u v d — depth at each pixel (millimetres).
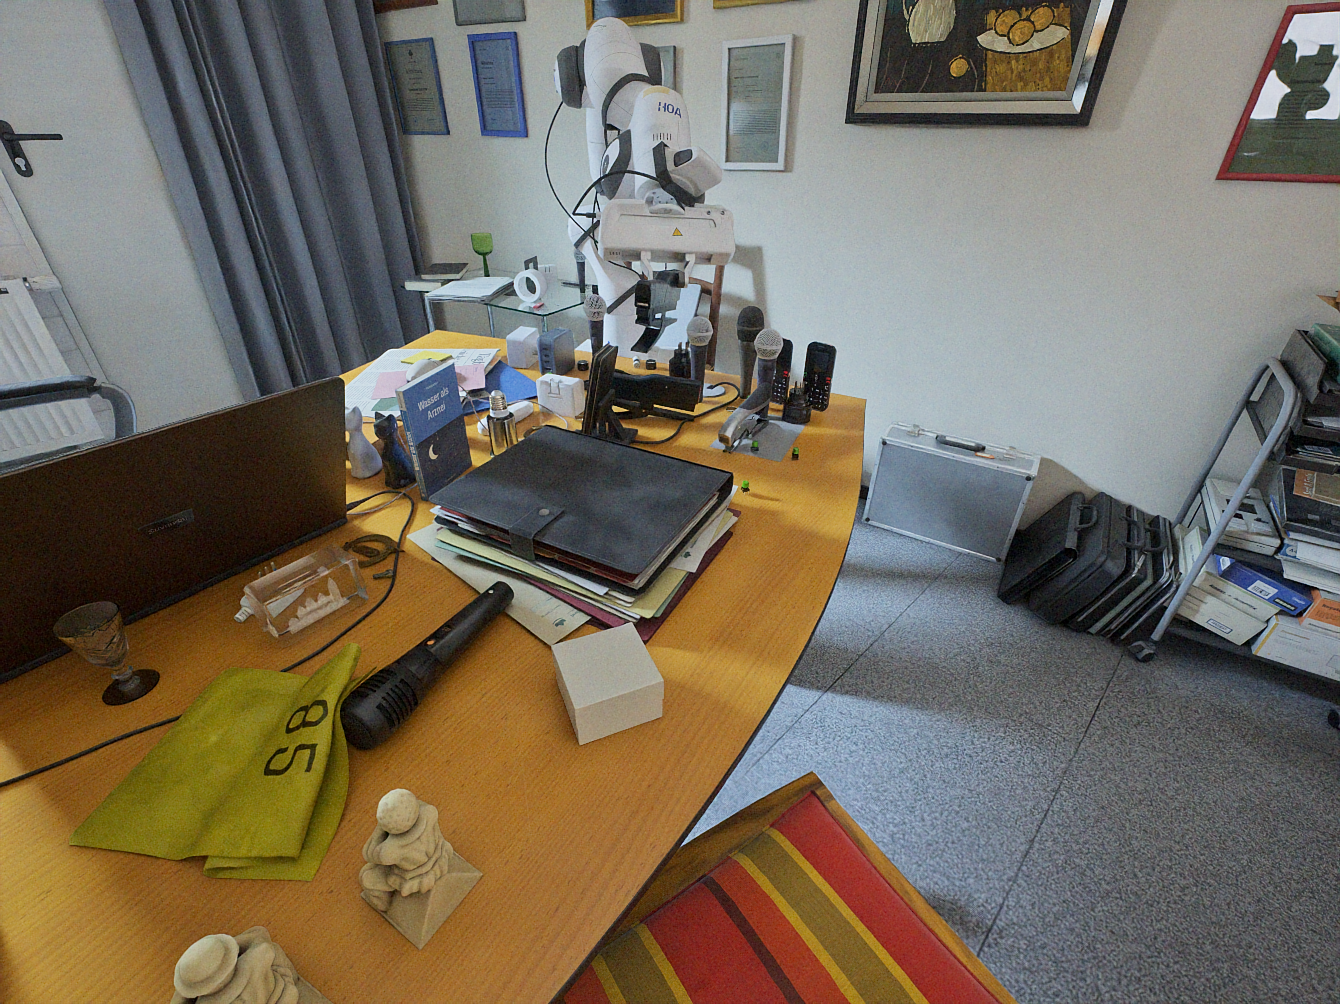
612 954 629
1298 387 1296
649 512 743
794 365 2237
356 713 513
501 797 503
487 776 519
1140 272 1597
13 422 2203
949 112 1630
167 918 425
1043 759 1377
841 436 1086
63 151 2143
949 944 670
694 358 1158
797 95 1841
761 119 1916
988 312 1826
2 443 2204
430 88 2549
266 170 2414
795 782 834
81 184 2203
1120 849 1207
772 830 749
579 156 2329
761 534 826
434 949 411
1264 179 1394
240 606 697
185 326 2567
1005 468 1831
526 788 510
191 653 635
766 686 604
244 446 624
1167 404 1692
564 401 1132
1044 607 1707
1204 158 1443
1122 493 1849
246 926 421
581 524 721
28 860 458
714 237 896
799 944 626
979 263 1782
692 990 594
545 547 719
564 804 498
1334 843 1220
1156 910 1114
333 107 2484
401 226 2811
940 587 1883
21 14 1969
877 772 1346
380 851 385
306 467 712
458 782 514
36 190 2132
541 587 709
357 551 782
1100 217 1592
